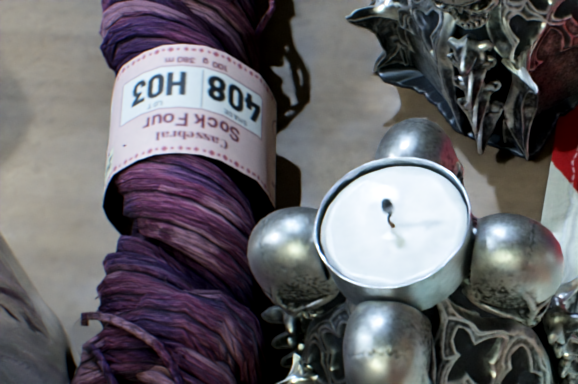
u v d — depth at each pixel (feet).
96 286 1.666
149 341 1.407
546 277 1.324
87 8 1.880
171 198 1.514
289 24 1.838
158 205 1.511
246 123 1.599
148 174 1.525
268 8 1.716
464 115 1.706
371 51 1.805
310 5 1.851
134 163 1.546
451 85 1.673
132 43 1.634
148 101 1.571
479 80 1.629
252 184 1.611
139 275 1.473
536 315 1.362
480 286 1.329
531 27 1.621
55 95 1.812
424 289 1.296
